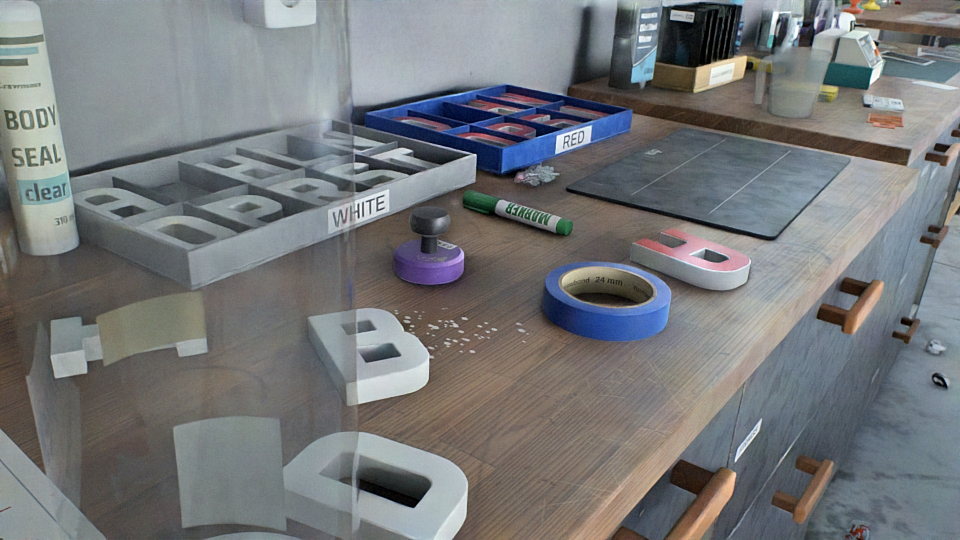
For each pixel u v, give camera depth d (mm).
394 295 700
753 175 1061
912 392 2334
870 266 1156
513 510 458
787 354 862
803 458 1114
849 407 1801
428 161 1025
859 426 2163
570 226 842
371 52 1212
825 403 1182
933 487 1943
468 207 902
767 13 2249
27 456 482
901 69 2043
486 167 1038
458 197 943
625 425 539
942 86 1853
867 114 1552
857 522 1759
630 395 573
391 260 768
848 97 1695
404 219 869
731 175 1057
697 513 574
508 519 451
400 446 475
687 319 685
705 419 590
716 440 718
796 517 1020
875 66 1790
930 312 2825
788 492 1139
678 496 668
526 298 707
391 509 426
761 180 1042
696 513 574
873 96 1682
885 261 1598
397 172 943
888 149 1347
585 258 795
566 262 783
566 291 667
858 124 1471
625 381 589
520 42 1516
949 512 1863
